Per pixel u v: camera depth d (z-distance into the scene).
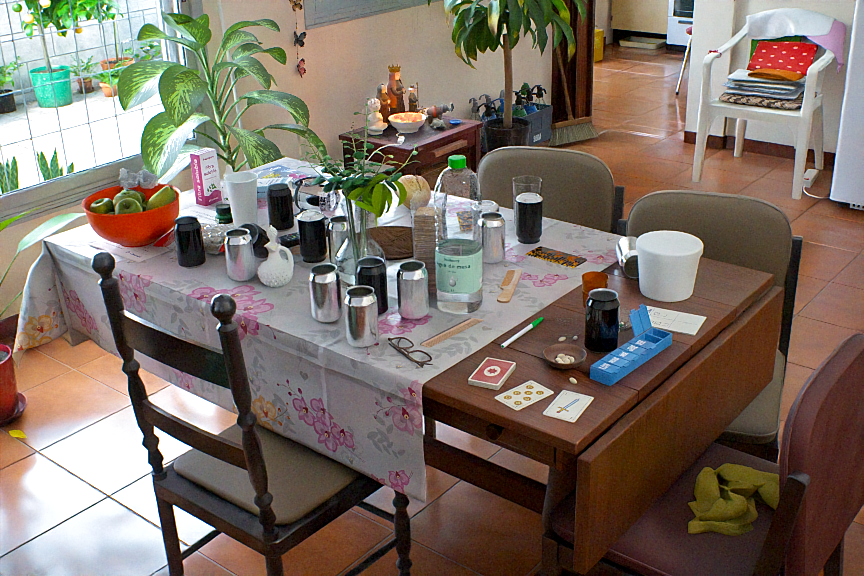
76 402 3.344
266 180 2.868
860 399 1.798
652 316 2.099
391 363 1.948
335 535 2.666
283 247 2.264
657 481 1.942
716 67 5.621
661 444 1.910
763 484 1.952
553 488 2.295
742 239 2.511
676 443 1.973
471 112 5.806
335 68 4.853
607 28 8.657
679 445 1.989
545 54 6.266
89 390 3.416
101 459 3.026
